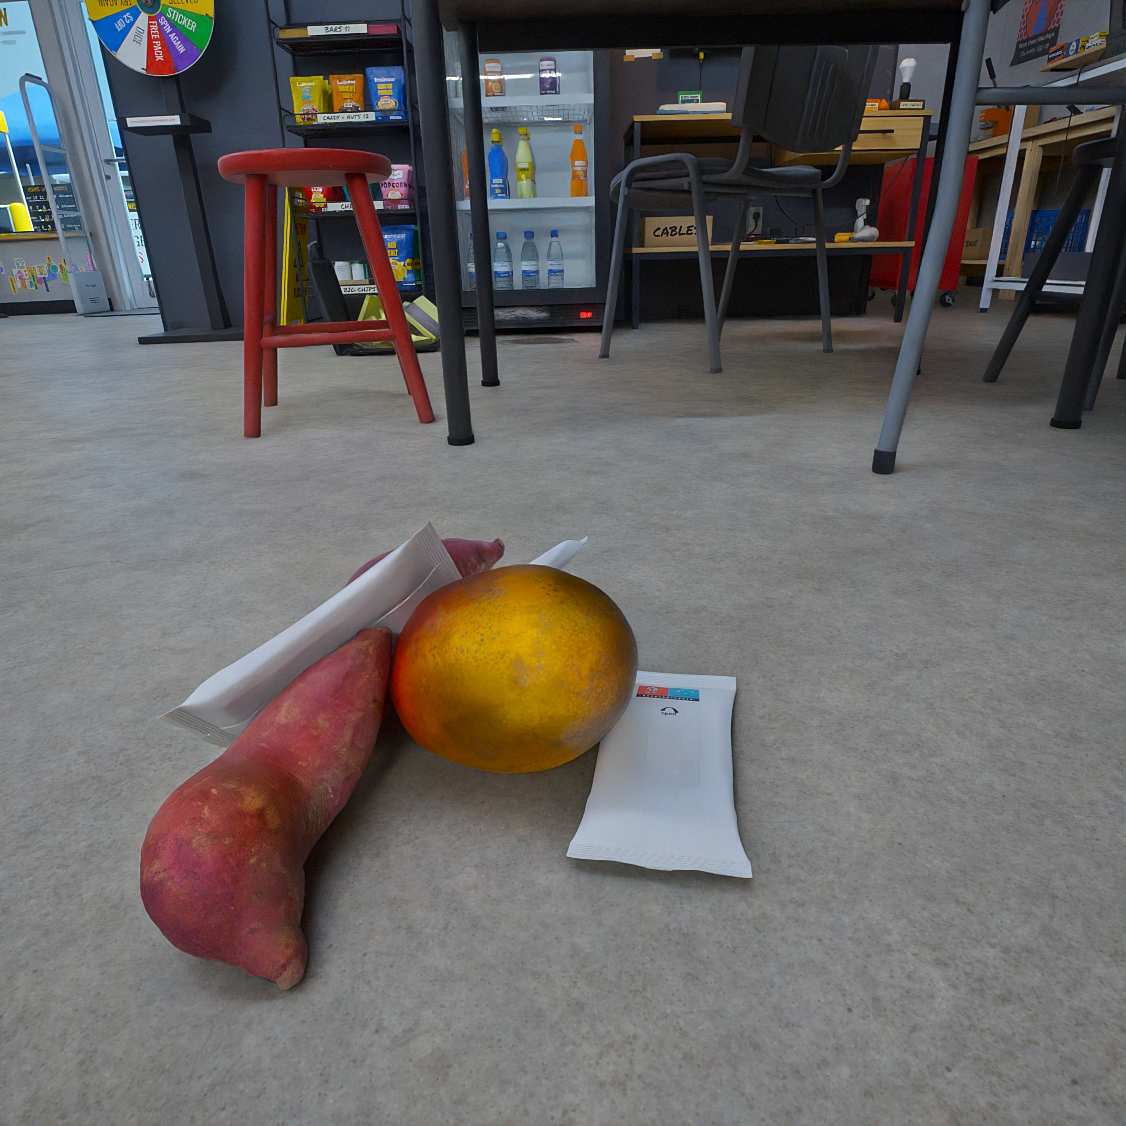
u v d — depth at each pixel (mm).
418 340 2262
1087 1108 237
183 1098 250
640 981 288
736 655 520
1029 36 4503
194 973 295
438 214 993
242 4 2723
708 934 307
